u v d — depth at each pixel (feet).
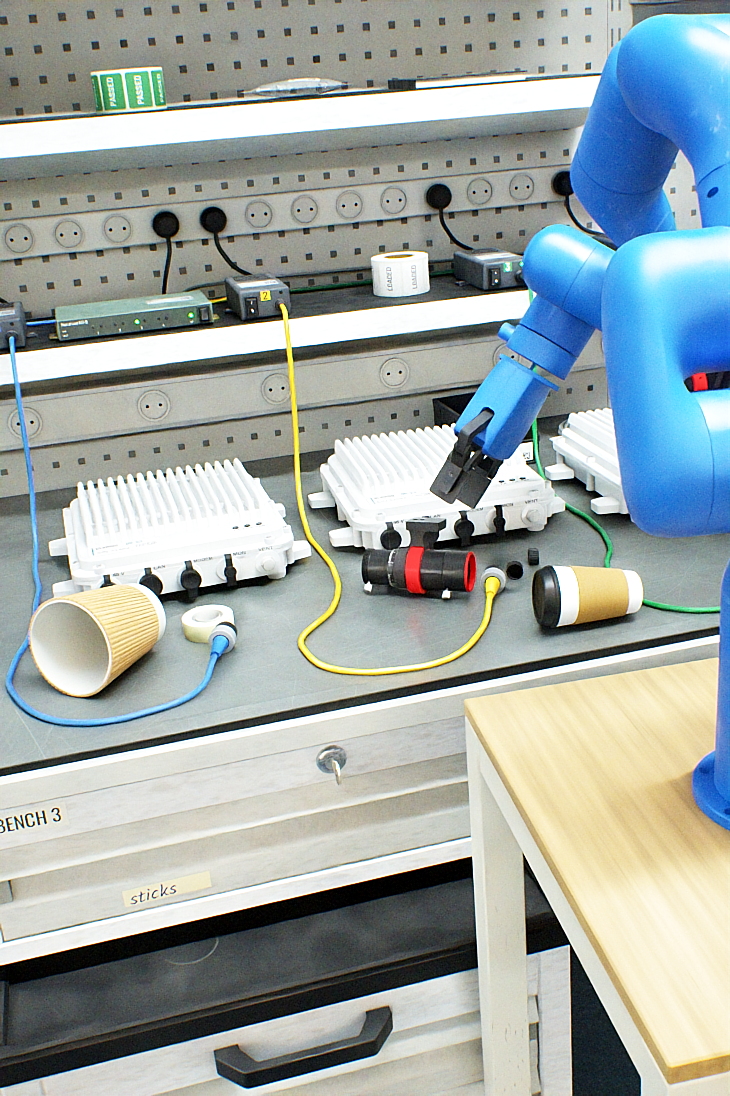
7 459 5.802
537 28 5.744
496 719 3.308
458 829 4.031
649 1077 2.257
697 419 2.399
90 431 5.703
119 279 5.644
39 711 3.784
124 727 3.650
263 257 5.784
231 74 5.456
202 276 5.740
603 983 2.487
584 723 3.254
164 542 4.490
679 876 2.625
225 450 6.076
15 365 4.805
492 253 5.579
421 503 4.737
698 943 2.425
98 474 5.947
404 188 5.747
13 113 5.276
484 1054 3.908
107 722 3.664
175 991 3.715
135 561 4.442
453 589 4.328
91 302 5.647
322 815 3.930
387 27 5.562
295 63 5.511
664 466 2.394
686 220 6.297
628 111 3.122
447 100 4.979
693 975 2.343
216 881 3.848
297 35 5.471
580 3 5.756
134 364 5.023
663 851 2.711
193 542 4.490
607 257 3.849
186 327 5.114
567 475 5.388
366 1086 3.934
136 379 5.707
